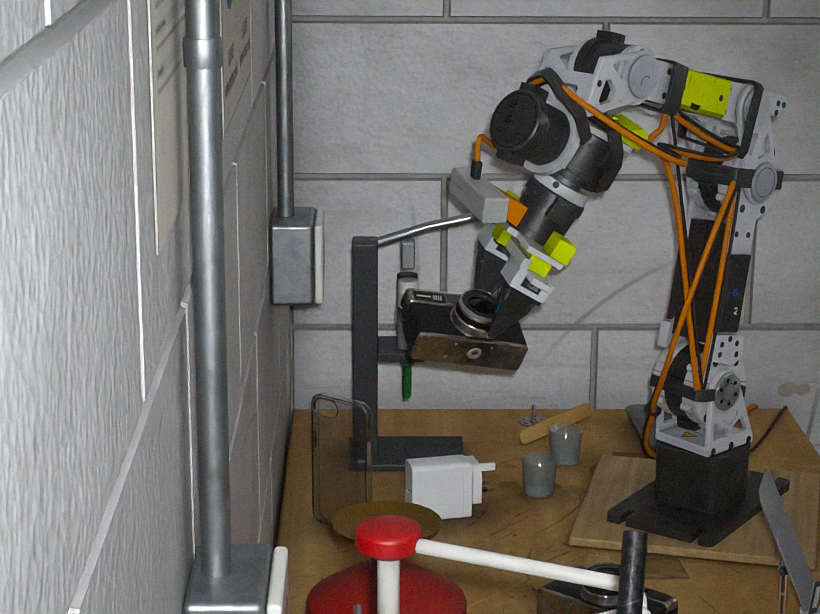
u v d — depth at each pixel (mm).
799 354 2385
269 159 1879
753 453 2205
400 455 2168
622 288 2354
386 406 2393
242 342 1481
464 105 2282
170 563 946
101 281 703
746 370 2390
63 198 616
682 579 1853
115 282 742
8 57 557
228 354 1334
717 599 1808
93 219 683
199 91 957
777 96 1902
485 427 2288
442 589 1563
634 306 2361
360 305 2114
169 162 924
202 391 1005
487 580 1848
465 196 1745
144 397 839
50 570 591
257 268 1679
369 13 2247
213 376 1001
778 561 1881
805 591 1676
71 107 632
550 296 2355
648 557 1906
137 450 812
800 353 2385
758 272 2352
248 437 1554
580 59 1763
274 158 1978
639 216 2328
